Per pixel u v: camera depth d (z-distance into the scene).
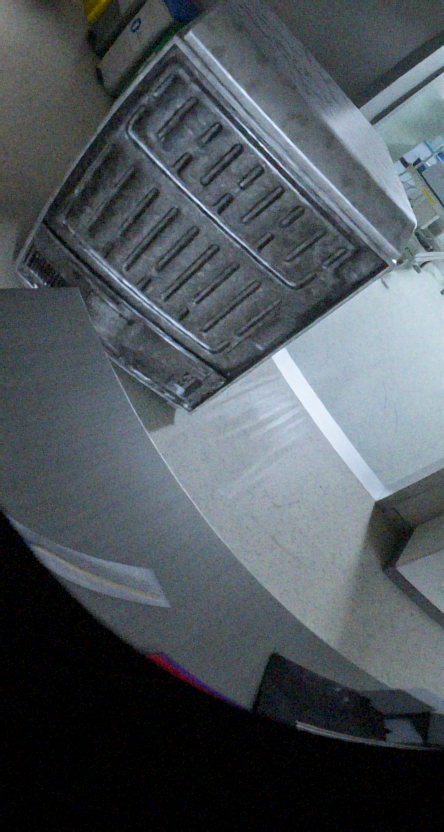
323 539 1.493
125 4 1.966
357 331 3.099
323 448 1.942
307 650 0.223
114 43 1.963
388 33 2.056
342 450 2.050
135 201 0.989
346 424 2.241
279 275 1.200
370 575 1.520
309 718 0.133
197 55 0.876
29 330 0.220
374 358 3.048
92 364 0.266
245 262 1.145
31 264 0.976
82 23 1.984
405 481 2.025
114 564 0.158
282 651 0.205
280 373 2.061
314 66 1.438
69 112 1.610
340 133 1.152
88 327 0.283
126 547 0.181
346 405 2.368
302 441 1.853
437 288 5.771
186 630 0.158
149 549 0.197
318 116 1.082
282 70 1.026
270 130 0.999
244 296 1.200
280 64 1.044
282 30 1.343
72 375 0.240
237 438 1.528
